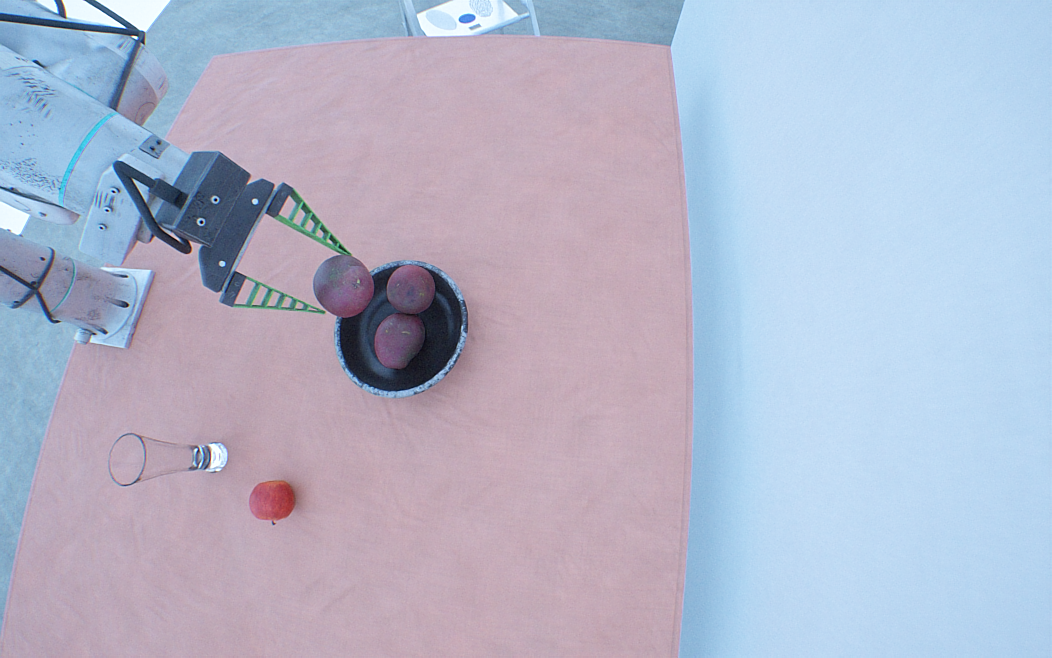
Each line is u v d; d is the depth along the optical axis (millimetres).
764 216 572
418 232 682
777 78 526
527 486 555
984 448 208
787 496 436
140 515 541
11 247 437
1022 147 191
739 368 623
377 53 841
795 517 412
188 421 590
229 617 495
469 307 638
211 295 661
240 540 532
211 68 871
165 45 2226
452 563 523
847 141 375
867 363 335
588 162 717
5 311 1612
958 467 225
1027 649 153
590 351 611
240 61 870
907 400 282
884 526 283
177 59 2155
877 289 329
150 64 317
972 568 199
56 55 252
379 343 536
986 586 187
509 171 715
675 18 2050
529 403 590
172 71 2117
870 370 330
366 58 837
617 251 661
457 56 823
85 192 234
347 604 505
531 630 493
